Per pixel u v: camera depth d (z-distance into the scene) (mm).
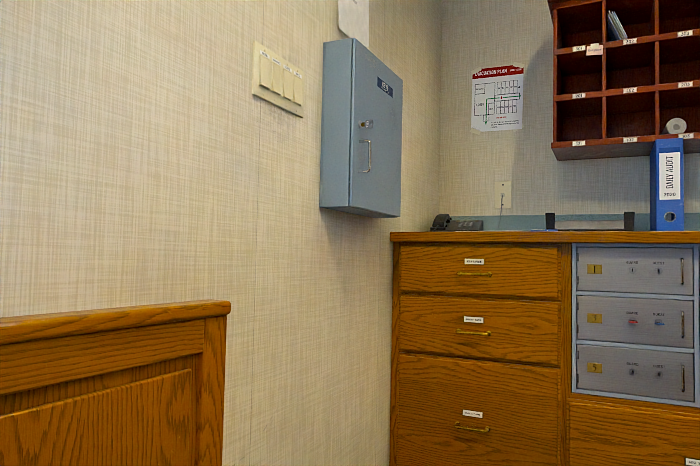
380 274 1774
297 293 1300
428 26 2252
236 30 1088
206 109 1006
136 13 857
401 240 1821
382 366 1789
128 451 747
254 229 1143
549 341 1615
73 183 756
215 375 906
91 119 782
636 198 2046
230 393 1069
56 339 646
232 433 1075
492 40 2322
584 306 1600
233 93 1079
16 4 683
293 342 1284
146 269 875
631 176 2058
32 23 702
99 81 795
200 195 991
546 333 1620
